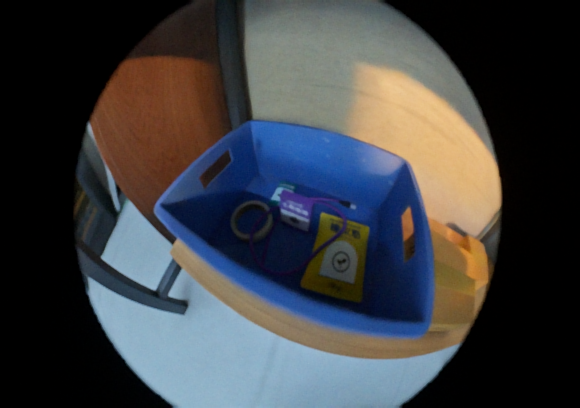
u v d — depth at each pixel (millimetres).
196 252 122
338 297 213
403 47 99
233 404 141
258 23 170
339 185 343
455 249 157
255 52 248
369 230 306
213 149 242
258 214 342
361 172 289
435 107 151
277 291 104
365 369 211
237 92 310
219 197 302
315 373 232
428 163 258
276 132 310
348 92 261
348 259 238
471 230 227
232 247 292
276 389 199
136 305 277
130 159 169
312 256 250
